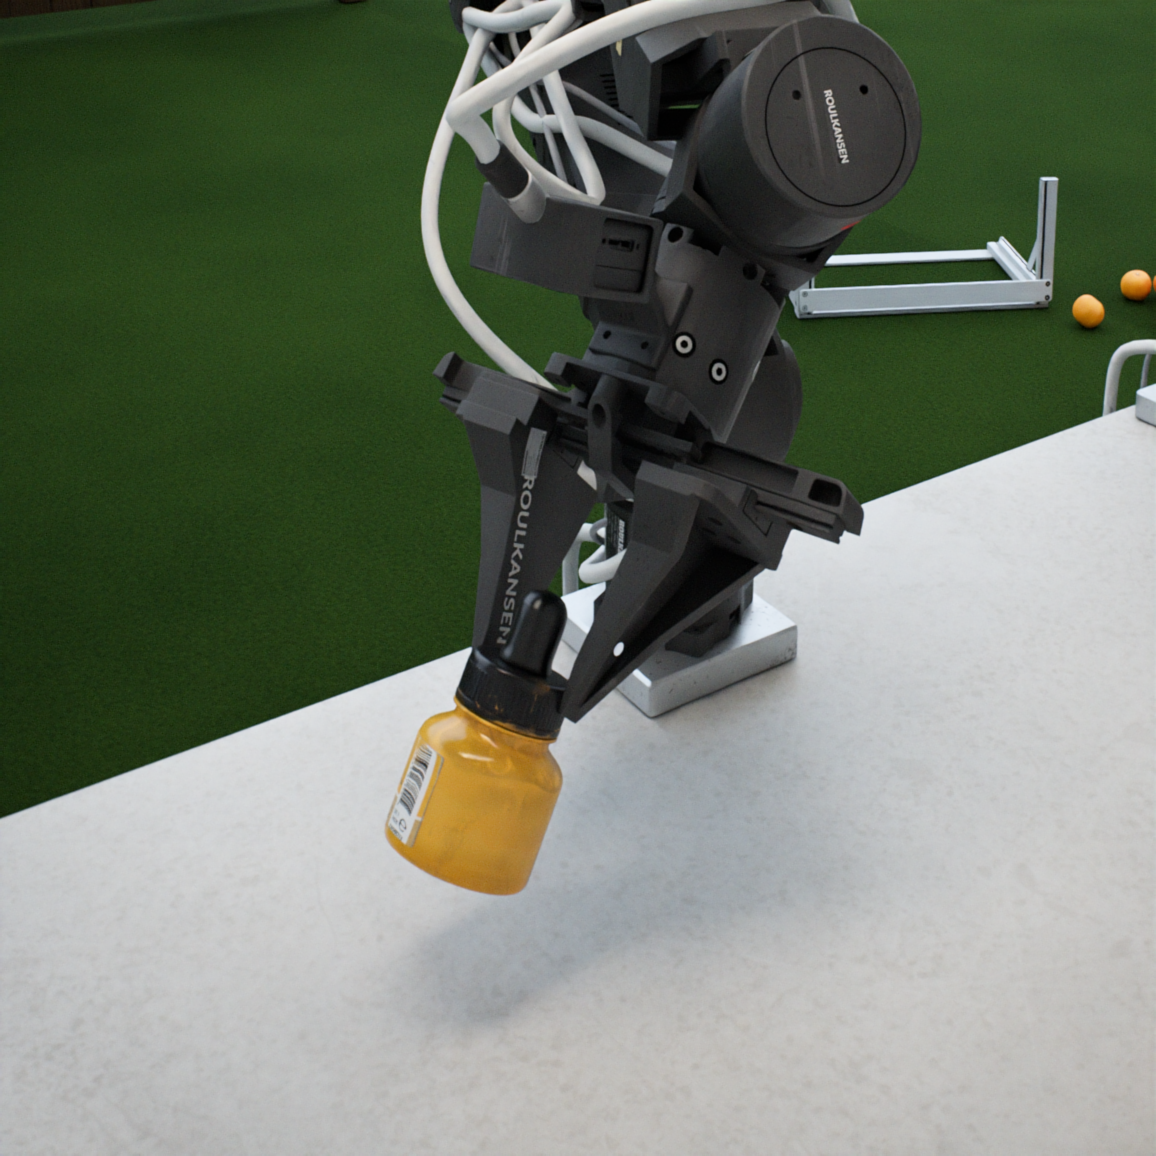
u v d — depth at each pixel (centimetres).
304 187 399.8
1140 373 308.0
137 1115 51.7
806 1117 52.0
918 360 312.0
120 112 456.5
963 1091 53.0
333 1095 52.6
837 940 59.0
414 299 335.9
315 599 233.8
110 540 247.8
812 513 54.2
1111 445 94.7
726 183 55.2
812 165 53.2
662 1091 52.9
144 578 238.2
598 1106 52.3
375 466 270.3
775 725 70.4
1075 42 548.2
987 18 579.2
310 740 69.0
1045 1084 53.3
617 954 58.2
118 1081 52.9
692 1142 51.1
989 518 86.8
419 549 246.7
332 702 71.4
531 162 69.1
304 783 66.5
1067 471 91.7
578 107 76.0
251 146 429.5
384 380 300.5
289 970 57.3
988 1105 52.6
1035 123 459.6
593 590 76.6
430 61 512.9
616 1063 53.9
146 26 550.0
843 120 53.8
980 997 56.7
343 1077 53.2
